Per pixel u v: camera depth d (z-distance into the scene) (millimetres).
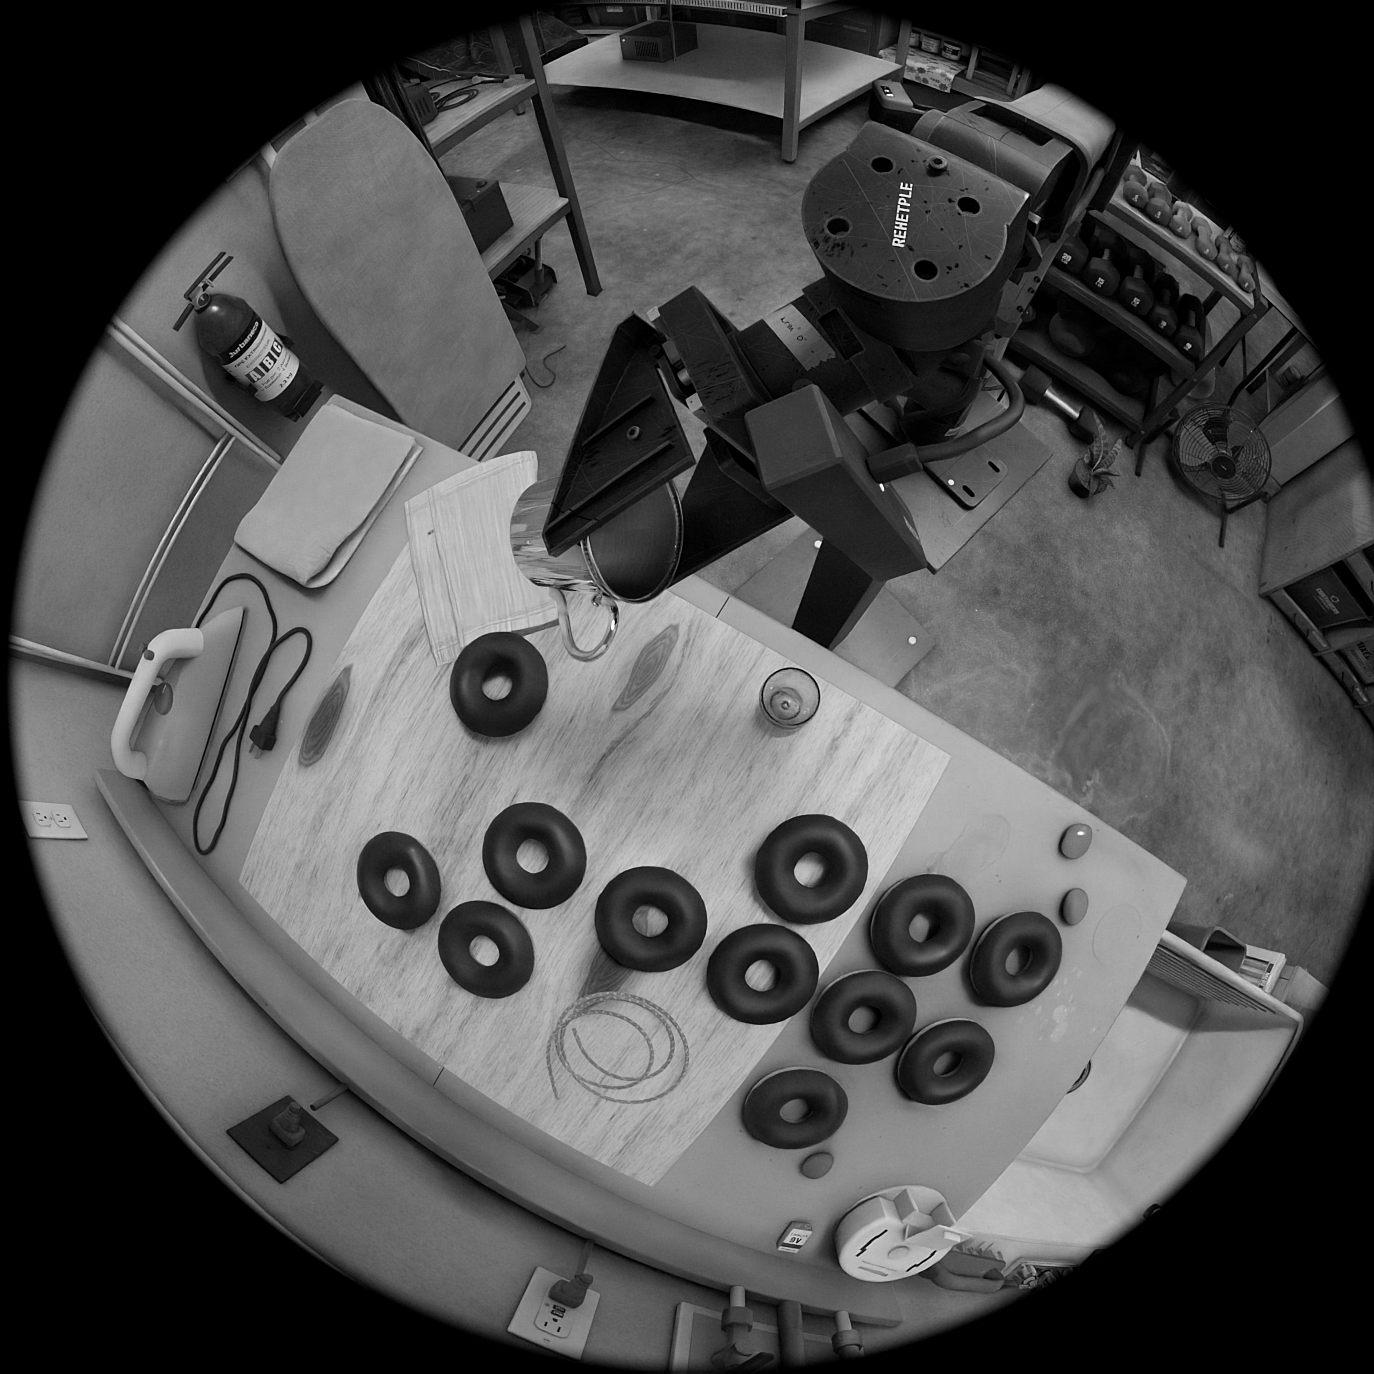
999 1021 540
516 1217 442
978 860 571
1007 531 1573
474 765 607
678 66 1789
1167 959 674
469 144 2037
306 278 696
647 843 588
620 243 1809
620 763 602
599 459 246
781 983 533
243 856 601
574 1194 487
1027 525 1574
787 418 178
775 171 1867
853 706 601
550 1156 532
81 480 568
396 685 625
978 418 607
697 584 628
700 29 1908
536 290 1716
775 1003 522
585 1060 553
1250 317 841
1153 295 1196
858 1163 518
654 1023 558
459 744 611
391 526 658
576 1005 560
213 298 589
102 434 570
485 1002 566
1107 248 1154
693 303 216
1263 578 1492
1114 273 1104
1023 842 571
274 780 615
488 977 536
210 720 615
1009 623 1531
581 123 2009
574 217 1392
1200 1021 798
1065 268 1184
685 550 311
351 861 595
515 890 548
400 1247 310
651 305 1745
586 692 614
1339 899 1289
